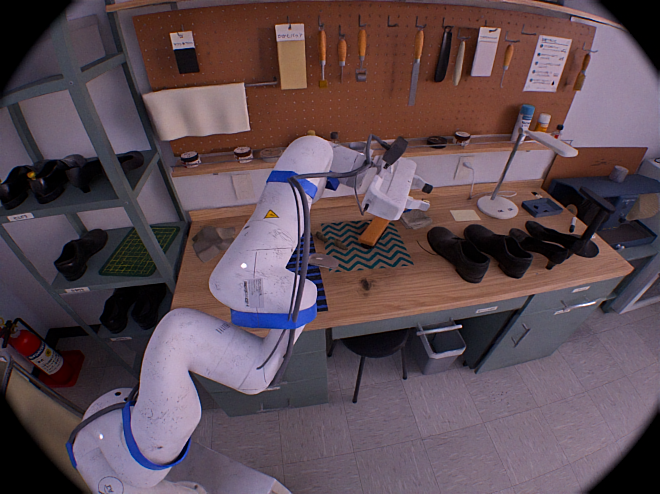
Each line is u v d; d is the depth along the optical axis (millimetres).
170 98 923
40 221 1208
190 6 829
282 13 874
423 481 1230
